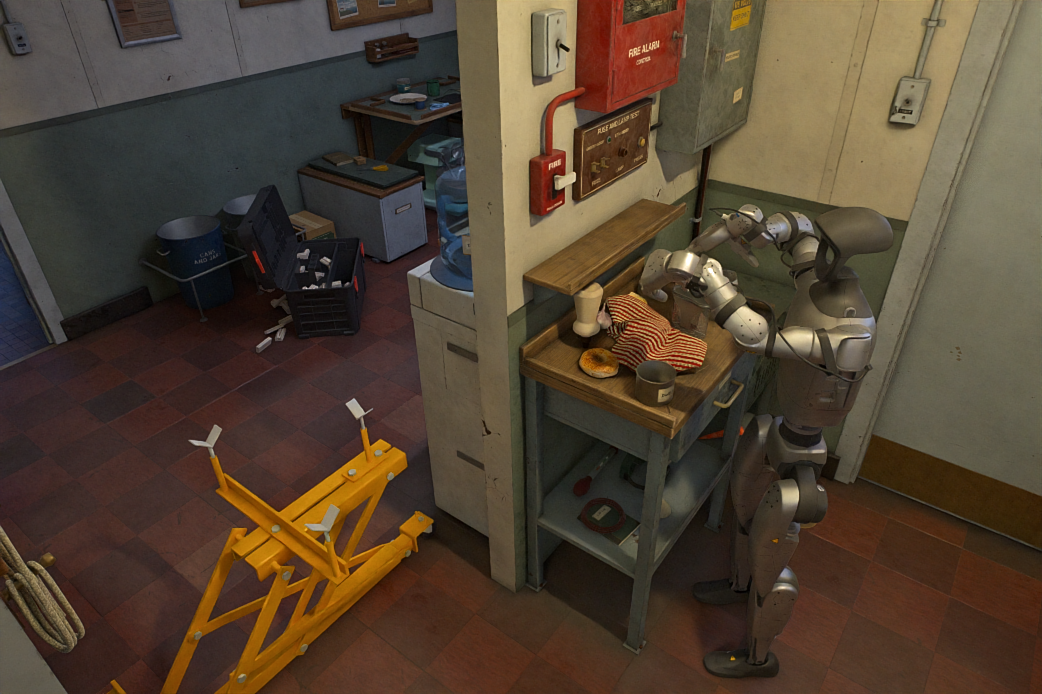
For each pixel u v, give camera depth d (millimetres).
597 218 1777
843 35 1879
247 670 1680
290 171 4127
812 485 1539
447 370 2004
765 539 1587
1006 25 1657
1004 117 1781
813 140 2050
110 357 3273
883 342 2192
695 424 1628
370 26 4251
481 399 1787
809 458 1561
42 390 3061
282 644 1777
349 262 3781
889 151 1940
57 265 3261
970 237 1953
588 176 1628
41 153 3060
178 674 1773
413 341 3353
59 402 2987
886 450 2410
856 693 1865
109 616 2096
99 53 3116
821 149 2048
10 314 3623
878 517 2381
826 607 2088
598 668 1934
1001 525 2281
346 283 3662
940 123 1830
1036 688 1869
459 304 1831
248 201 3885
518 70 1327
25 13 2852
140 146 3389
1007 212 1872
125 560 2271
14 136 2959
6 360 3263
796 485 1541
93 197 3292
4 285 3895
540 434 1816
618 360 1658
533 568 2107
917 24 1768
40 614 1234
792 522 1596
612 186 1786
